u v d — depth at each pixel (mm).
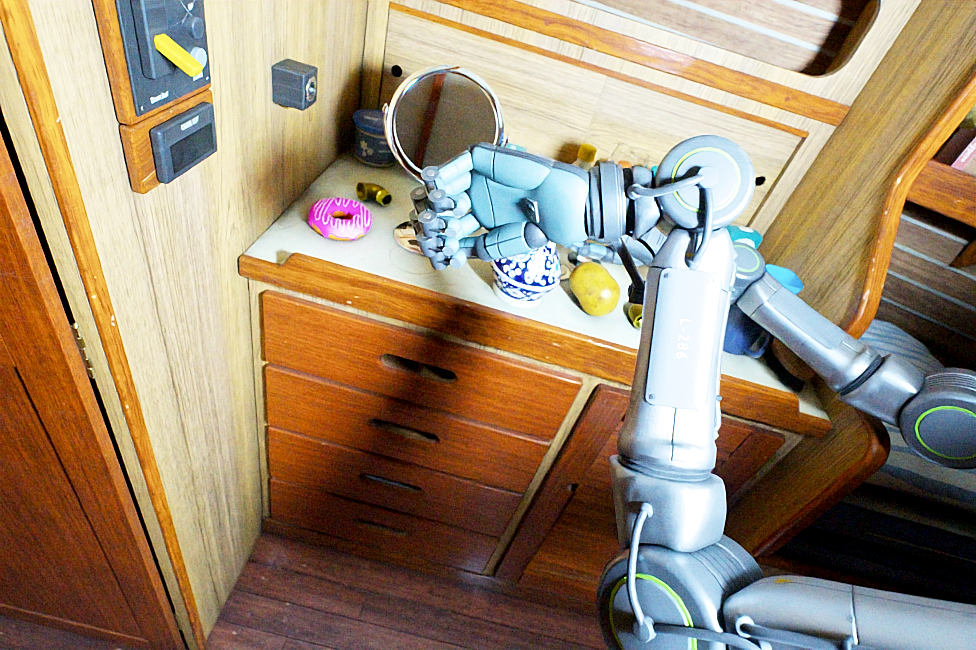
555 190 420
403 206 1005
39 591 961
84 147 442
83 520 752
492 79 1072
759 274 761
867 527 867
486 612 1317
